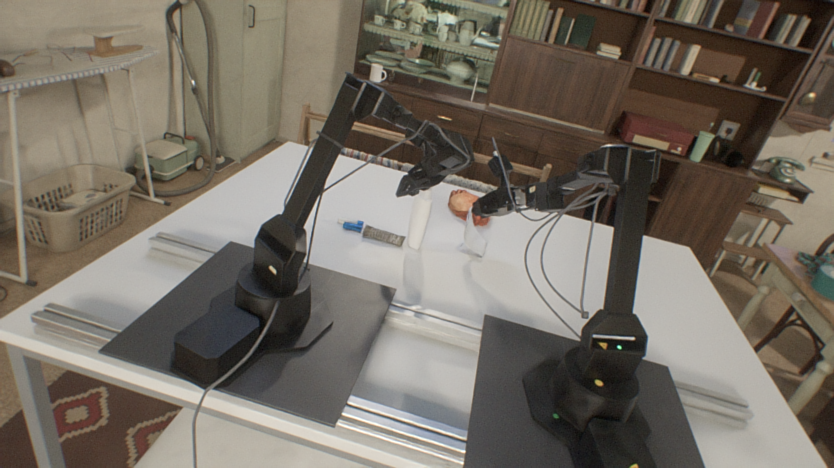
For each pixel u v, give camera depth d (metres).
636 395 0.773
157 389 0.784
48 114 2.557
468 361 0.959
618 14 3.384
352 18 3.760
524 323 1.106
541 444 0.757
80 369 0.817
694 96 3.513
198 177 3.413
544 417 0.794
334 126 0.789
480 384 0.844
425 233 1.389
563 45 3.373
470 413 0.786
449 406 0.849
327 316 0.905
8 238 2.430
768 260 3.497
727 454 0.880
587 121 3.439
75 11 2.553
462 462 0.737
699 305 1.338
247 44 3.362
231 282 0.950
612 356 0.767
